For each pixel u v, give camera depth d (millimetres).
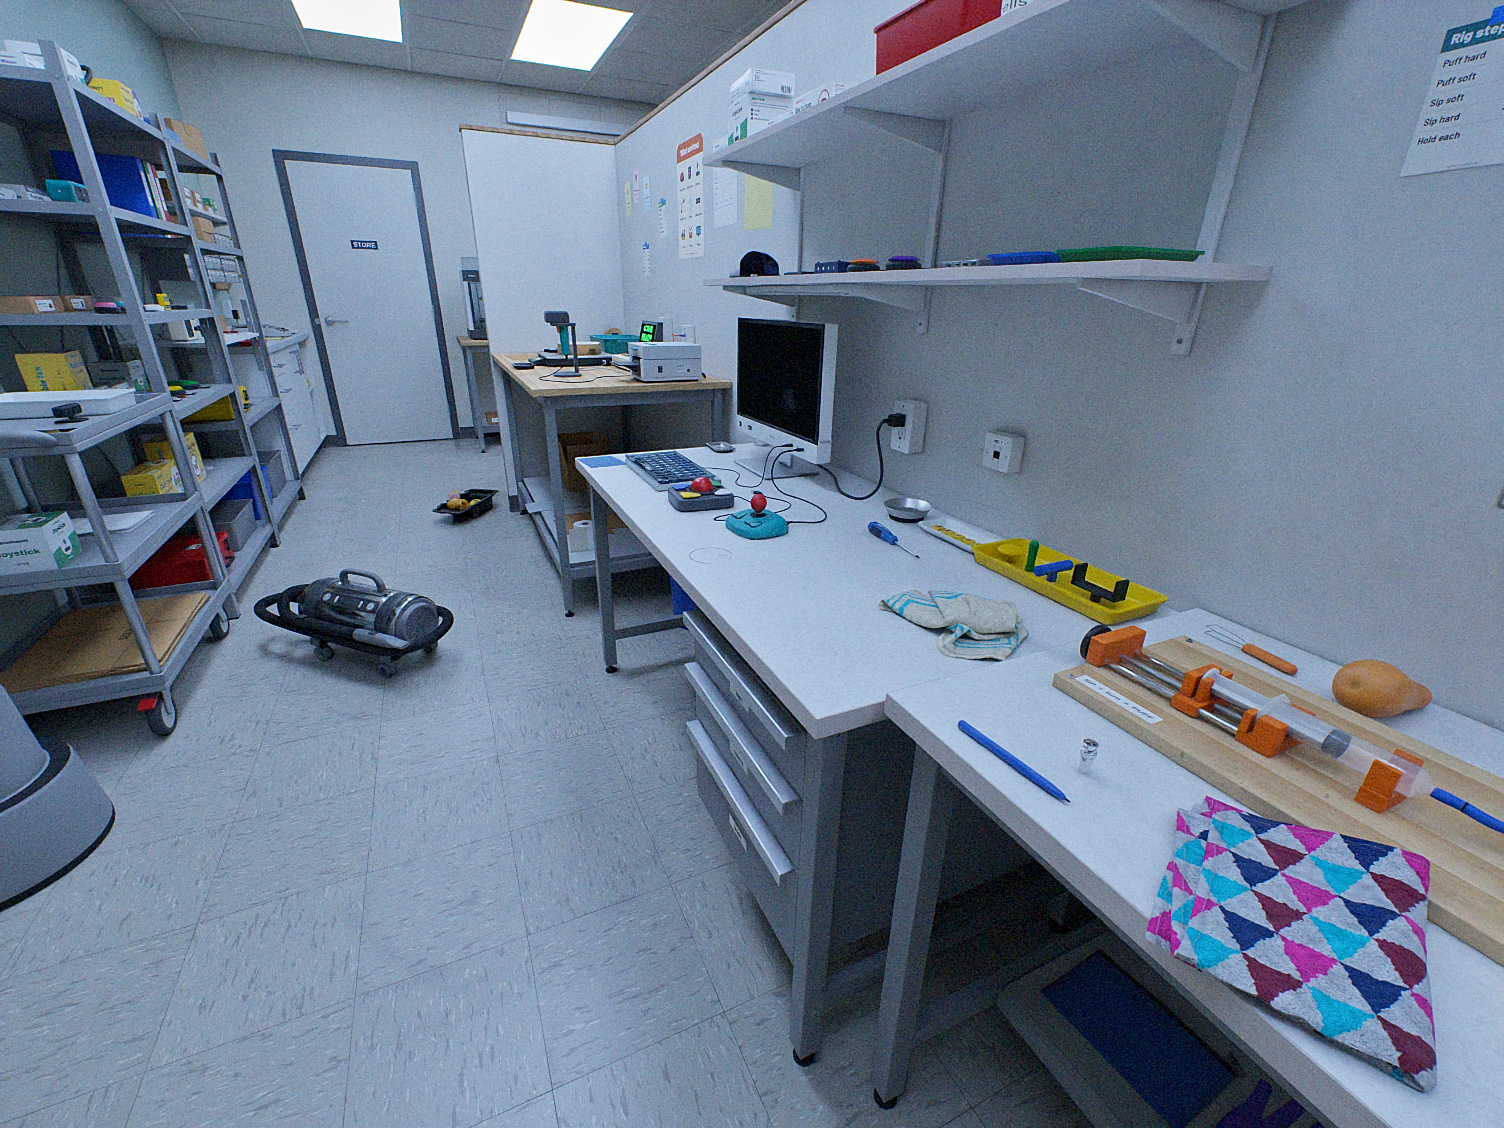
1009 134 1214
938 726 730
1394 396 780
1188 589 1038
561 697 2098
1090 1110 926
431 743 1875
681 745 1882
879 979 1111
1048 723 738
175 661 1902
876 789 979
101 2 3390
